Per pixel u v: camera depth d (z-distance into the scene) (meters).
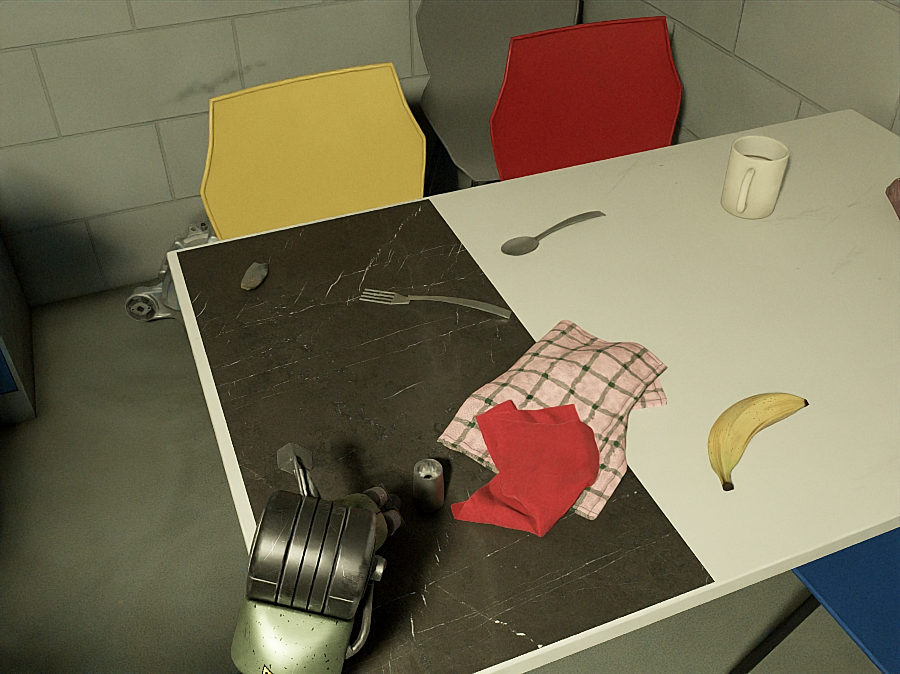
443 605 0.791
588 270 1.190
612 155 1.853
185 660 1.550
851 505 0.876
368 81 1.561
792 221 1.281
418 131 1.629
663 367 1.028
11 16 1.914
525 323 1.103
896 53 1.498
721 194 1.341
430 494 0.856
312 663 0.563
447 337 1.081
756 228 1.267
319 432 0.959
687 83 2.068
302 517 0.564
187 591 1.660
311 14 2.159
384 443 0.945
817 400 0.993
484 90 2.261
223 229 1.553
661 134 1.851
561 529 0.856
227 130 1.483
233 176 1.527
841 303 1.130
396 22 2.253
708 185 1.362
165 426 1.996
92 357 2.182
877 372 1.028
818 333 1.084
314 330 1.094
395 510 0.771
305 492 0.716
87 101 2.083
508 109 1.709
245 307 1.131
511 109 1.713
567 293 1.150
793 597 1.639
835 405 0.986
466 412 0.953
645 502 0.880
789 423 0.965
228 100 1.464
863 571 1.134
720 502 0.881
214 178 1.505
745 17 1.827
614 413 0.952
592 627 0.773
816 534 0.850
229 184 1.528
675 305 1.129
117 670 1.536
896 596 1.110
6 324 1.948
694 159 1.426
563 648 0.767
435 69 2.210
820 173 1.388
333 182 1.633
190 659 1.552
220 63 2.147
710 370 1.033
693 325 1.098
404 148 1.645
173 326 2.274
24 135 2.075
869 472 0.910
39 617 1.618
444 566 0.824
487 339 1.078
